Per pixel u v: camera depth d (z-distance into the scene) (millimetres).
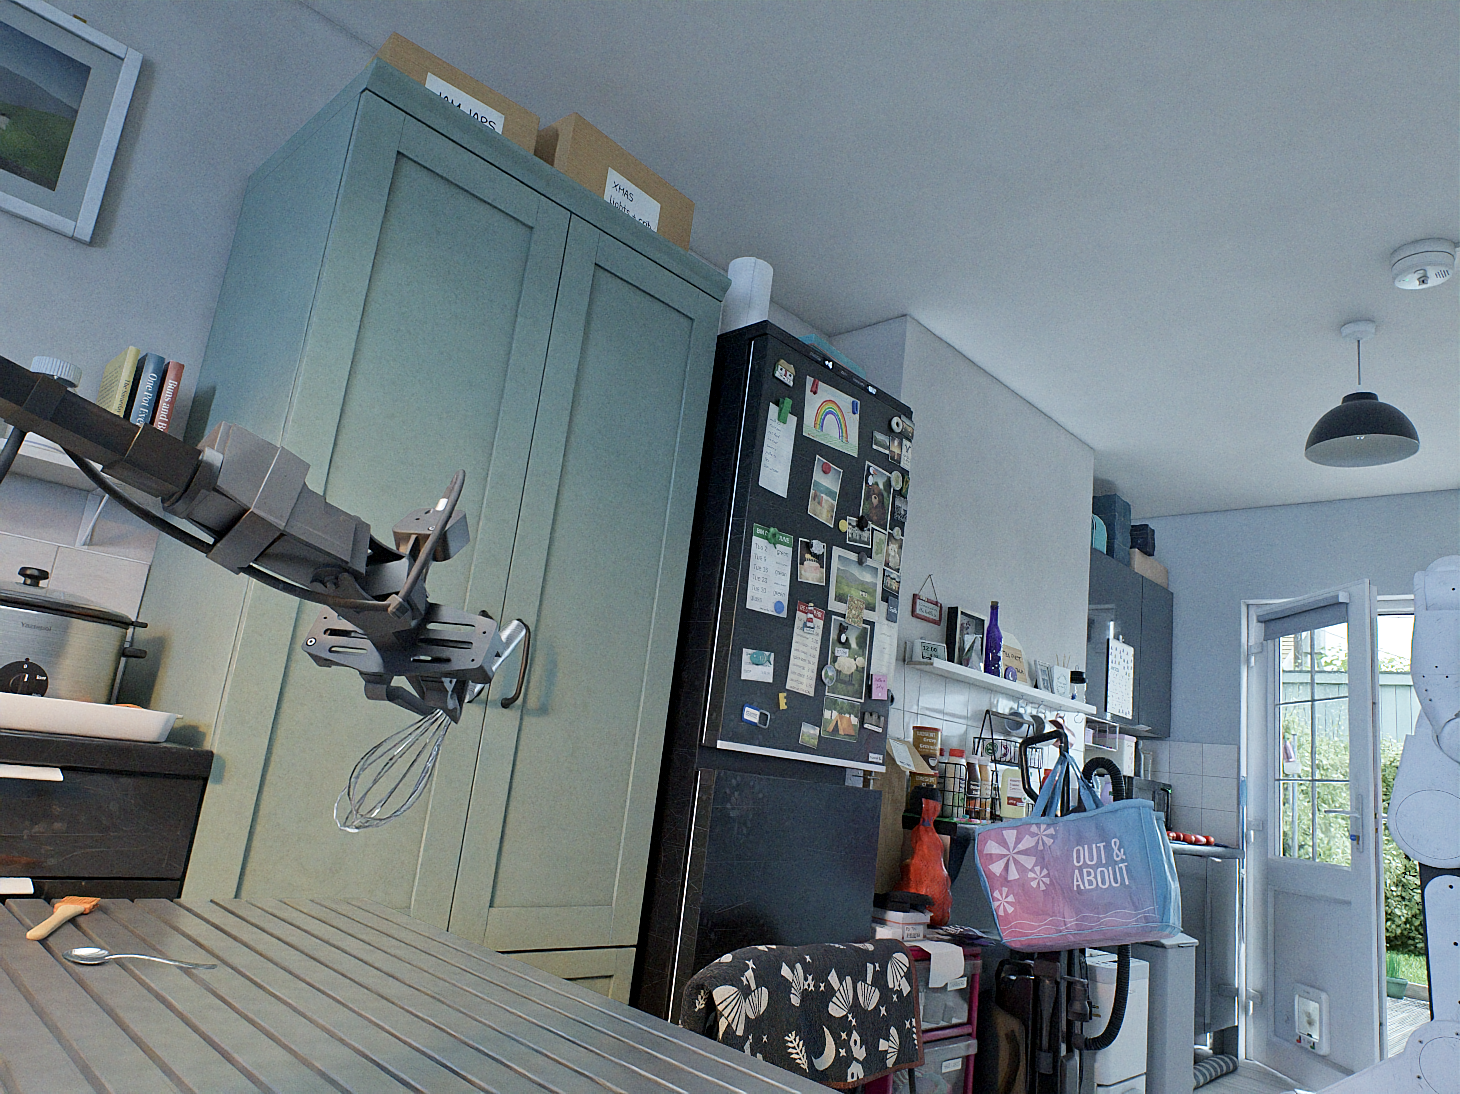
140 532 1906
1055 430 4045
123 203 1922
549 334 1933
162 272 1964
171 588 1779
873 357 3363
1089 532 4216
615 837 1972
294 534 602
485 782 1759
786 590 2207
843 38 2118
